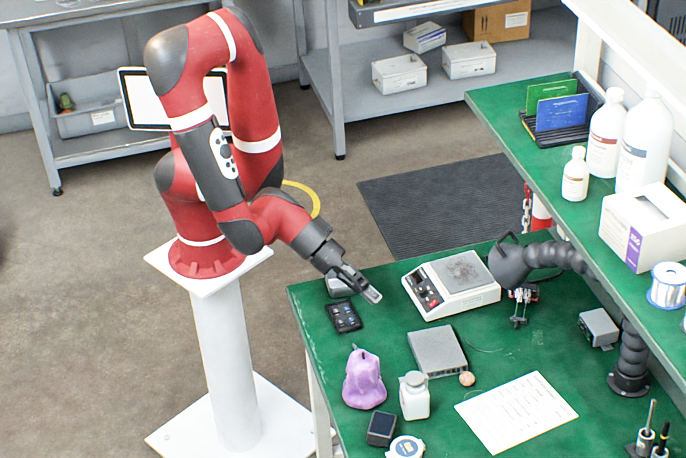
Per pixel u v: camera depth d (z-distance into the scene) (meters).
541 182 1.951
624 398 2.112
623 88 2.198
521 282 2.172
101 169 4.262
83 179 4.211
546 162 2.003
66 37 4.350
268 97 2.129
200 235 2.486
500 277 2.156
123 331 3.469
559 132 2.069
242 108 2.128
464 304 2.324
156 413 3.165
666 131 1.775
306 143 4.331
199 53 1.951
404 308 2.367
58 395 3.250
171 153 2.321
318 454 2.789
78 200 4.094
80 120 4.093
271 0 4.502
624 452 2.002
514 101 2.190
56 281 3.700
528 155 2.026
